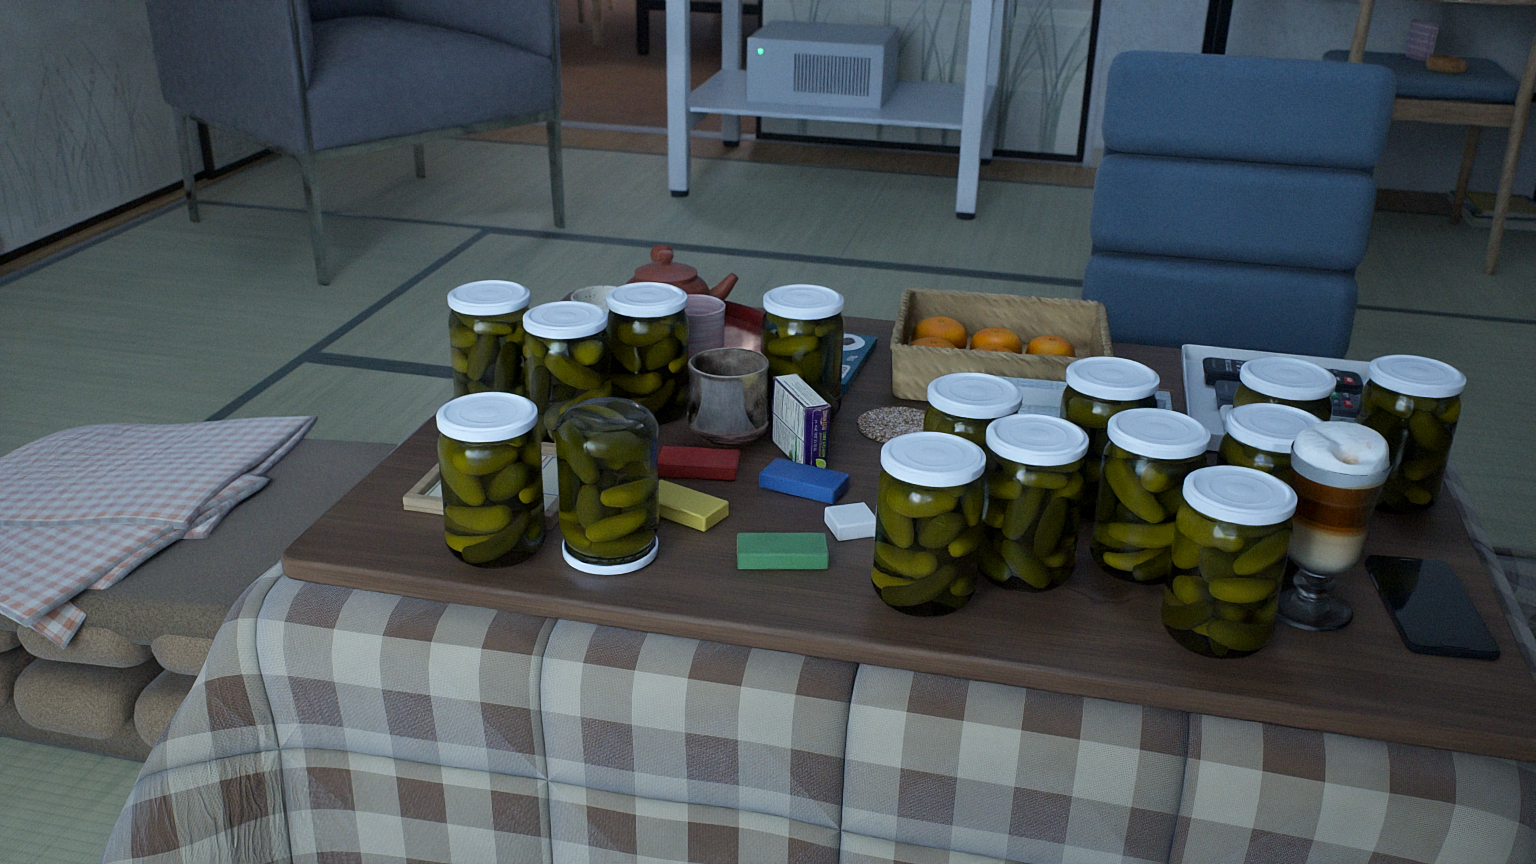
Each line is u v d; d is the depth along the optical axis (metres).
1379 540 1.302
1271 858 1.077
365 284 3.133
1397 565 1.242
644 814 1.204
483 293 1.469
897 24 4.198
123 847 1.238
